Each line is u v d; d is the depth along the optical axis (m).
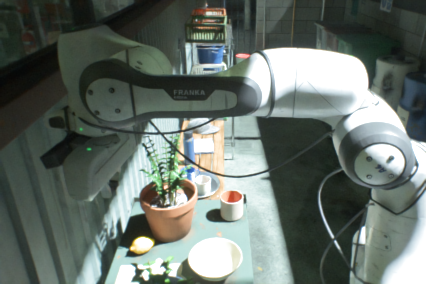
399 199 0.596
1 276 0.660
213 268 1.051
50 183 0.857
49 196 0.851
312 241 2.370
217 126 2.907
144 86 0.495
